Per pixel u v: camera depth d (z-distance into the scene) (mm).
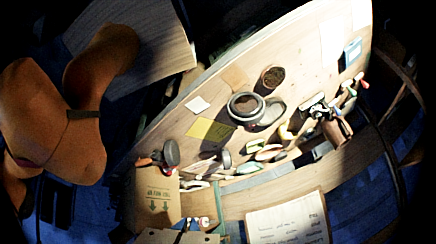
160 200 555
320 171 612
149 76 417
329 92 365
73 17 385
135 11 232
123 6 207
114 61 219
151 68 394
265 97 360
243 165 787
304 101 393
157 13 256
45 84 64
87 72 147
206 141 510
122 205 592
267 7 571
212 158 622
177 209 589
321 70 285
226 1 714
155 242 96
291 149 763
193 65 415
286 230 573
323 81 321
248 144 551
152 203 515
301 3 583
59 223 567
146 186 544
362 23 119
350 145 510
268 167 838
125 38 250
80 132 128
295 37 213
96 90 168
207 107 359
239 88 324
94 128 161
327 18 156
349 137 348
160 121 385
